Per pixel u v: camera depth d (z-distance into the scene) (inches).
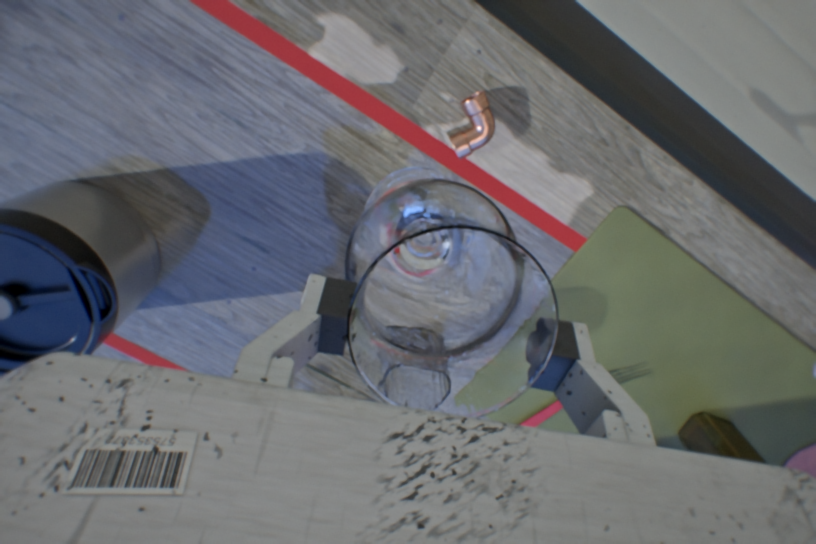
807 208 25.80
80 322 17.38
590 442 4.89
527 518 4.22
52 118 19.24
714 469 4.94
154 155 19.92
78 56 18.41
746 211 40.76
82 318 17.32
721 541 4.43
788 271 22.95
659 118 29.32
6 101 18.94
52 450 3.85
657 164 20.76
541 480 4.48
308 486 4.05
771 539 4.54
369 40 18.53
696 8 13.39
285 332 5.44
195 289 22.31
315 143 19.96
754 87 15.35
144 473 3.86
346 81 19.07
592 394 5.92
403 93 19.32
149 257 20.63
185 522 3.69
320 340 6.08
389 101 19.42
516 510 4.25
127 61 18.53
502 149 20.31
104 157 19.88
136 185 20.37
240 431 4.24
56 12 17.83
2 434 3.86
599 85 32.73
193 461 4.00
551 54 35.07
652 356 24.43
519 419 25.69
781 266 22.84
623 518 4.39
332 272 22.21
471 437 4.64
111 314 17.28
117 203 20.06
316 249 21.75
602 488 4.54
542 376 6.34
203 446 4.09
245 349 5.17
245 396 4.48
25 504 3.58
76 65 18.52
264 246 21.62
